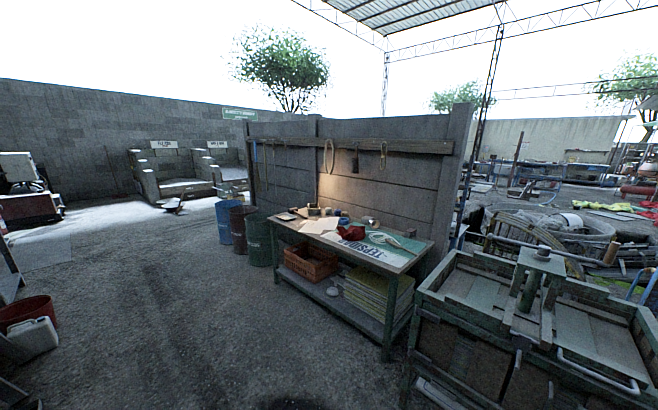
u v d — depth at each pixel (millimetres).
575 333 1006
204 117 7191
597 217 5272
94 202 5465
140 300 2292
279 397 1468
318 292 2167
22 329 1641
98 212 4788
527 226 2121
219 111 7475
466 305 1008
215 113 7400
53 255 3076
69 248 3272
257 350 1787
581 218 4386
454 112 1660
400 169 2068
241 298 2355
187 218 4570
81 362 1660
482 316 973
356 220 2352
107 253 3169
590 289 1160
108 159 5727
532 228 2089
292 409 1405
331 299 2074
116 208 5070
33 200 3985
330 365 1683
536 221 4155
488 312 968
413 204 2064
